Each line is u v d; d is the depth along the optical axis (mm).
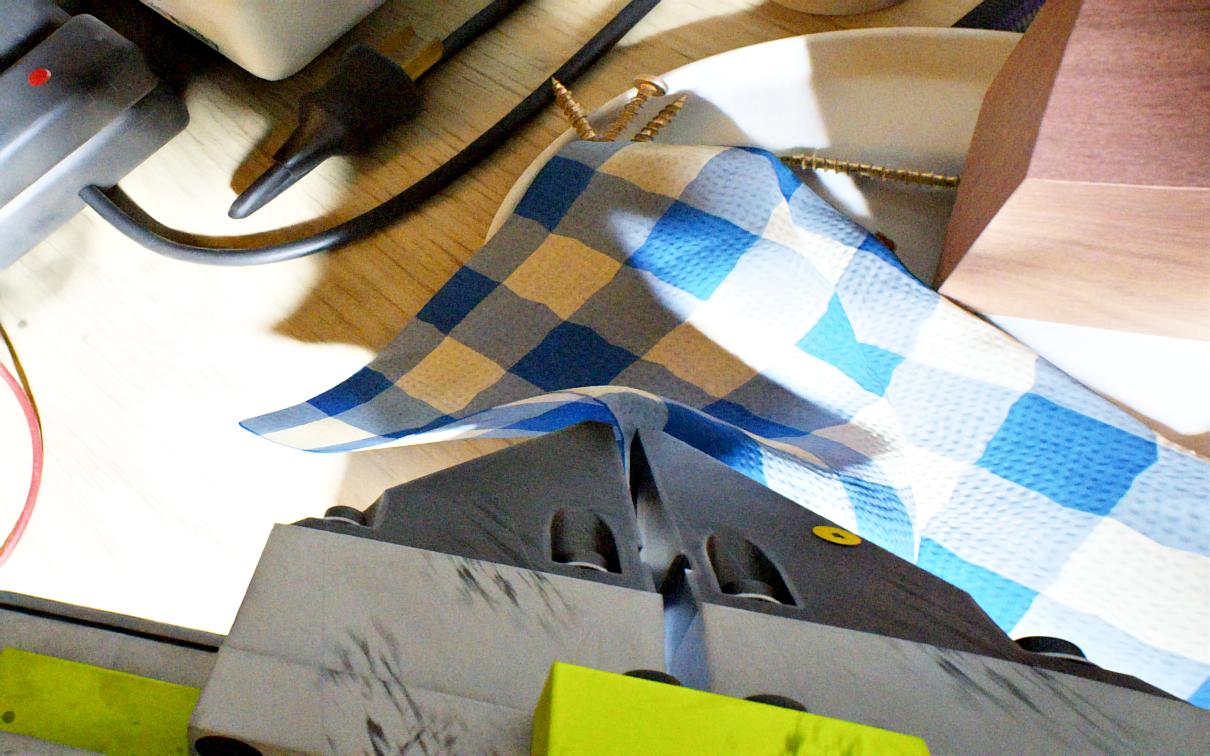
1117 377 229
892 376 230
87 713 104
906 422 228
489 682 99
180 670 110
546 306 265
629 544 124
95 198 342
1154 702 100
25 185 329
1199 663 200
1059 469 210
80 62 318
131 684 107
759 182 237
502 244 277
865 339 234
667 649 119
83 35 322
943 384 223
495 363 266
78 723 103
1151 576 203
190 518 295
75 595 297
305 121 313
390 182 322
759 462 184
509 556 117
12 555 309
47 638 114
